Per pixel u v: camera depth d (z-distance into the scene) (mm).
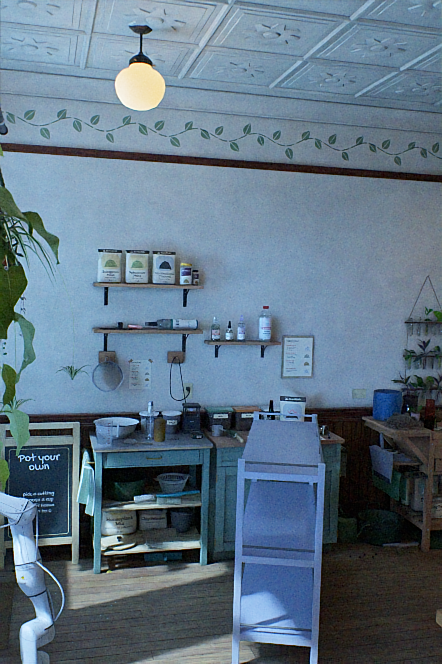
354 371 4998
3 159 4267
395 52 3598
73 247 4420
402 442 4929
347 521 4767
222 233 4660
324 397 4955
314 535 3398
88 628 3511
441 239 5085
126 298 4534
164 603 3805
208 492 4295
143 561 4365
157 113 4482
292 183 4756
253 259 4732
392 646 3417
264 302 4778
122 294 4525
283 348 4832
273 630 3193
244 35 3431
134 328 4418
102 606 3750
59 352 4454
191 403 4579
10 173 4284
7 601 3753
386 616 3725
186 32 3412
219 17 3200
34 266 4368
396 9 3059
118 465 4140
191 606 3778
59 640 3387
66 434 4496
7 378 779
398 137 4928
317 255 4848
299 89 4381
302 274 4832
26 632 2283
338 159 4826
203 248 4636
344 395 4994
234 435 4477
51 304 4415
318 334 4901
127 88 3287
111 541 4297
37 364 4425
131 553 4486
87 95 4344
